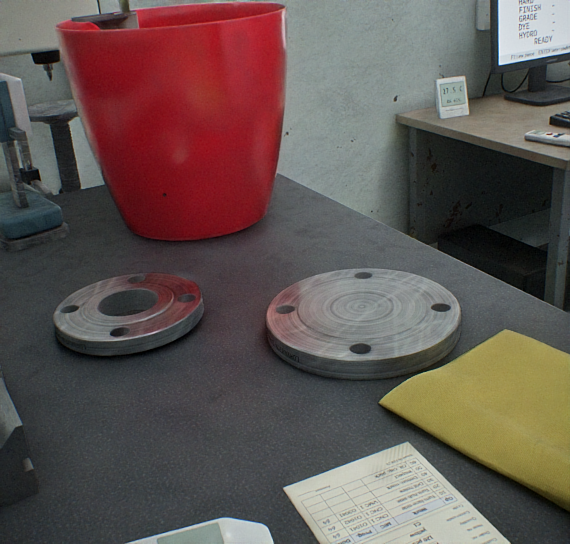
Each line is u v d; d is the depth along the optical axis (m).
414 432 0.579
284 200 1.108
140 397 0.652
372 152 2.252
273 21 0.904
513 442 0.529
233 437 0.590
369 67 2.149
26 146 0.938
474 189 2.402
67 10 1.307
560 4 2.190
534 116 2.081
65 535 0.504
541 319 0.727
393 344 0.660
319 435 0.584
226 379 0.668
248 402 0.633
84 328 0.727
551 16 2.185
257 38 0.885
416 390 0.601
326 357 0.651
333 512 0.504
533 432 0.554
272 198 1.121
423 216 2.327
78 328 0.727
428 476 0.530
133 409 0.636
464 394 0.594
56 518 0.520
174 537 0.428
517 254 2.184
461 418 0.562
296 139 2.110
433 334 0.671
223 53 0.862
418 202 2.299
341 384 0.648
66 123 1.451
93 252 0.972
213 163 0.920
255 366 0.685
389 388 0.637
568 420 0.569
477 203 2.429
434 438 0.571
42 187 0.920
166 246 0.973
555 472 0.496
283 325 0.706
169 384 0.668
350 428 0.590
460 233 2.362
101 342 0.703
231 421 0.610
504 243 2.265
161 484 0.545
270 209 1.076
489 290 0.792
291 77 2.039
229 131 0.908
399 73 2.207
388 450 0.559
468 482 0.523
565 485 0.488
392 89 2.213
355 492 0.520
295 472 0.546
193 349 0.722
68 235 1.035
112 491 0.542
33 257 0.970
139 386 0.668
